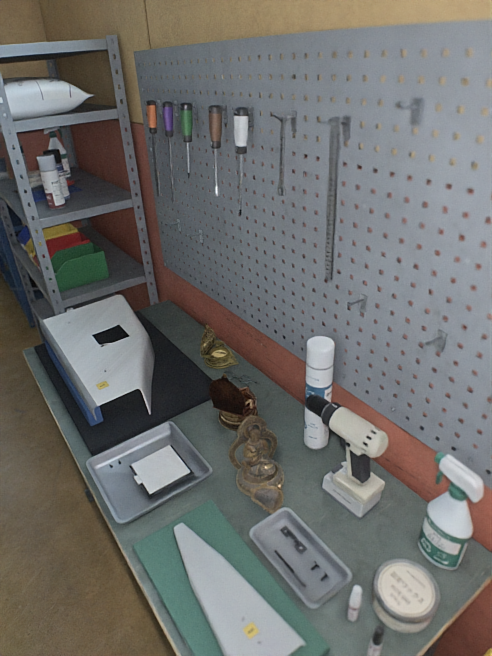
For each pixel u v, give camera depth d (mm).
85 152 2281
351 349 1037
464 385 808
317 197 961
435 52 644
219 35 1094
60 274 1847
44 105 1524
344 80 796
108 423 1271
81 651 1477
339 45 778
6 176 2963
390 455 1100
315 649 755
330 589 862
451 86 643
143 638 1511
